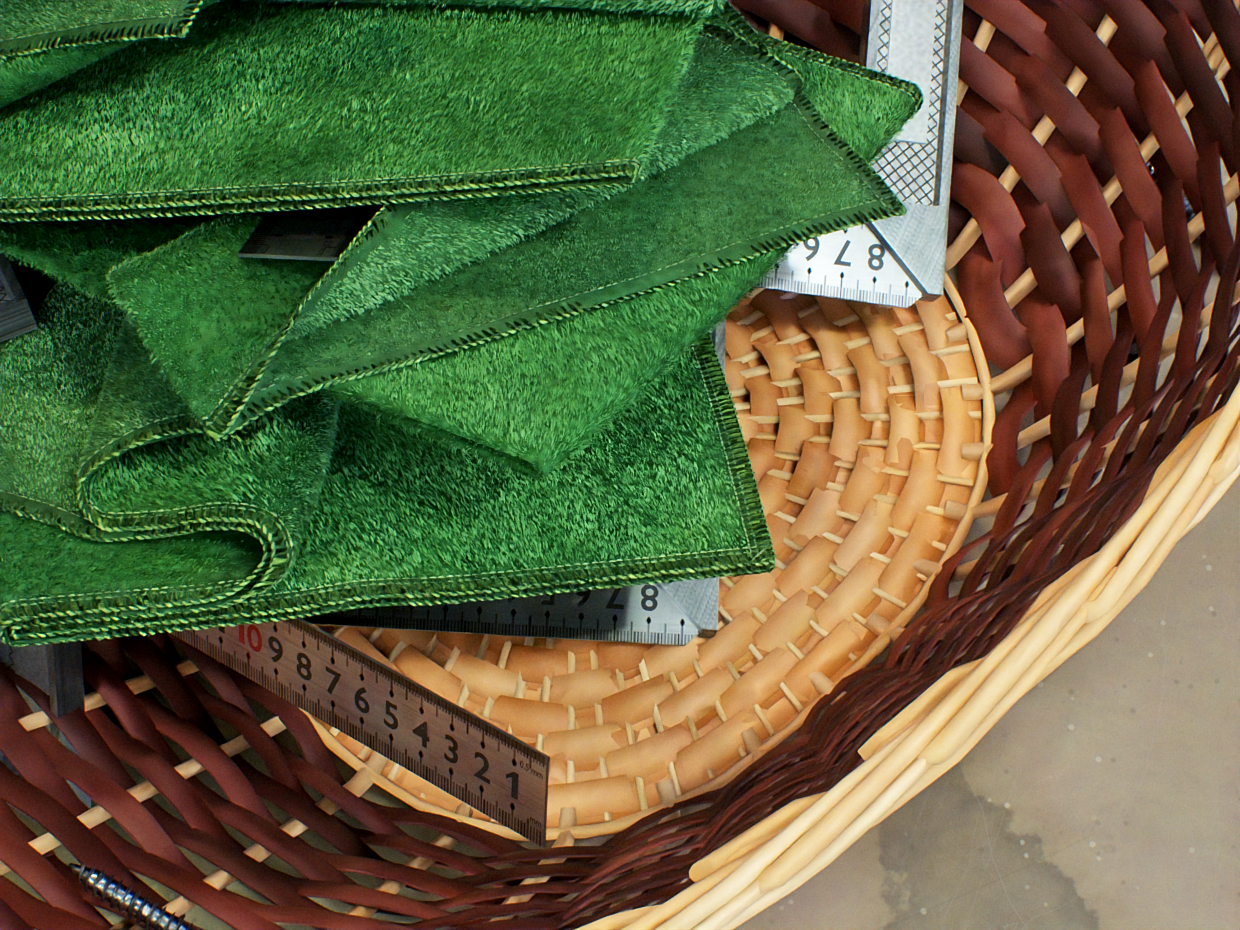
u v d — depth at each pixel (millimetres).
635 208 799
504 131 766
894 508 896
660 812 861
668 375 833
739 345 915
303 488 763
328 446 782
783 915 867
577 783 867
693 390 826
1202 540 899
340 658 749
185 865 813
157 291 749
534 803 723
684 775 873
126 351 798
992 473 898
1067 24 901
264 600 753
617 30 806
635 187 807
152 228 803
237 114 797
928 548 892
